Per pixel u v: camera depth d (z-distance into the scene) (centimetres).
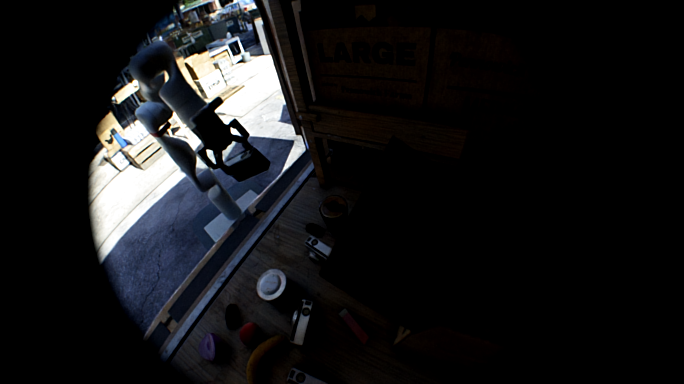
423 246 33.6
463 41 36.8
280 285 58.6
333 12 44.2
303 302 57.3
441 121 49.0
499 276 43.5
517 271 42.1
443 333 17.6
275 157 202.3
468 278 43.6
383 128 56.8
